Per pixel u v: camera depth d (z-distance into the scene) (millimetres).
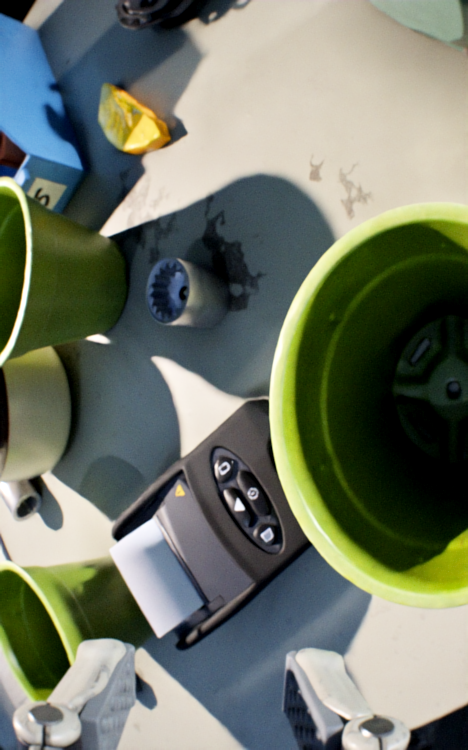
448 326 225
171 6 303
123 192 358
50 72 420
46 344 310
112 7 371
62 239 285
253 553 255
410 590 140
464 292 184
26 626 323
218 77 304
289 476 163
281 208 282
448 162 223
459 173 221
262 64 284
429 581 142
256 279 294
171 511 279
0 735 598
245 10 289
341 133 258
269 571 251
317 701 75
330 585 271
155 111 338
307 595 280
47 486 427
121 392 363
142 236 347
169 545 277
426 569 149
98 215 375
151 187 341
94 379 380
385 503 184
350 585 264
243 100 294
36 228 260
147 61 343
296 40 269
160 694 358
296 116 273
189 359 325
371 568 151
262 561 253
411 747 1022
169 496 280
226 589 260
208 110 310
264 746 300
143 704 372
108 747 66
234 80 297
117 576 329
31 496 436
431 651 234
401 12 190
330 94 259
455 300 200
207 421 318
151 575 267
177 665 344
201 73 313
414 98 230
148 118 323
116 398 366
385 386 234
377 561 155
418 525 174
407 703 241
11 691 525
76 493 401
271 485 260
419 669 238
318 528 158
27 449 345
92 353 381
